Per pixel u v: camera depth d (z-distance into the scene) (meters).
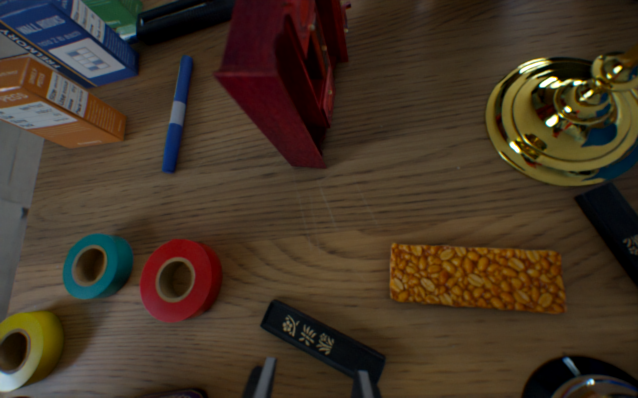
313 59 0.218
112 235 0.281
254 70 0.144
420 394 0.208
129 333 0.260
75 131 0.291
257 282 0.251
